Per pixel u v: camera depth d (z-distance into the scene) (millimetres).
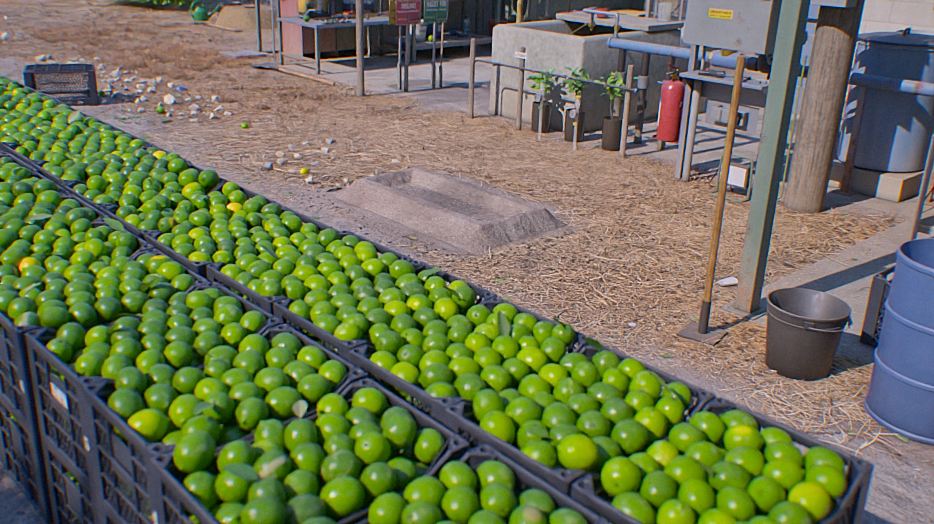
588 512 1658
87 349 2213
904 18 7981
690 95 5790
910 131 5622
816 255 4704
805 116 5237
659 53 6569
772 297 3512
